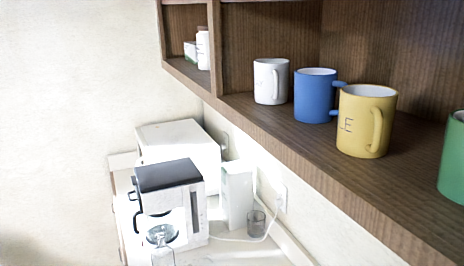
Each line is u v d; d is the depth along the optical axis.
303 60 0.921
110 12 1.767
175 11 1.424
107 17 1.769
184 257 1.317
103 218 2.129
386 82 0.733
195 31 1.483
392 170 0.464
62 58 1.751
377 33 0.735
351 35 0.809
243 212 1.449
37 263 2.060
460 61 0.578
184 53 1.496
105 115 1.928
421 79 0.652
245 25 0.826
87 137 1.930
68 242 2.092
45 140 1.849
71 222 2.058
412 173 0.455
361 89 0.536
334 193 0.451
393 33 0.696
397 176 0.448
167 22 1.426
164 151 1.603
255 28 0.839
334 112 0.633
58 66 1.756
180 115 2.101
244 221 1.467
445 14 0.589
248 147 1.544
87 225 2.103
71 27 1.721
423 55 0.640
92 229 2.125
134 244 1.396
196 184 1.259
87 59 1.798
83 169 1.981
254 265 1.267
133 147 2.053
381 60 0.737
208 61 1.179
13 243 1.966
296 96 0.651
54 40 1.711
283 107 0.753
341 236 0.988
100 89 1.872
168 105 2.051
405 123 0.636
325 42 0.904
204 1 0.884
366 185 0.429
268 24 0.848
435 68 0.622
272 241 1.392
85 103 1.866
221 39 0.815
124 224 1.526
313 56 0.929
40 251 2.043
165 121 2.077
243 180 1.394
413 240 0.339
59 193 1.973
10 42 1.644
